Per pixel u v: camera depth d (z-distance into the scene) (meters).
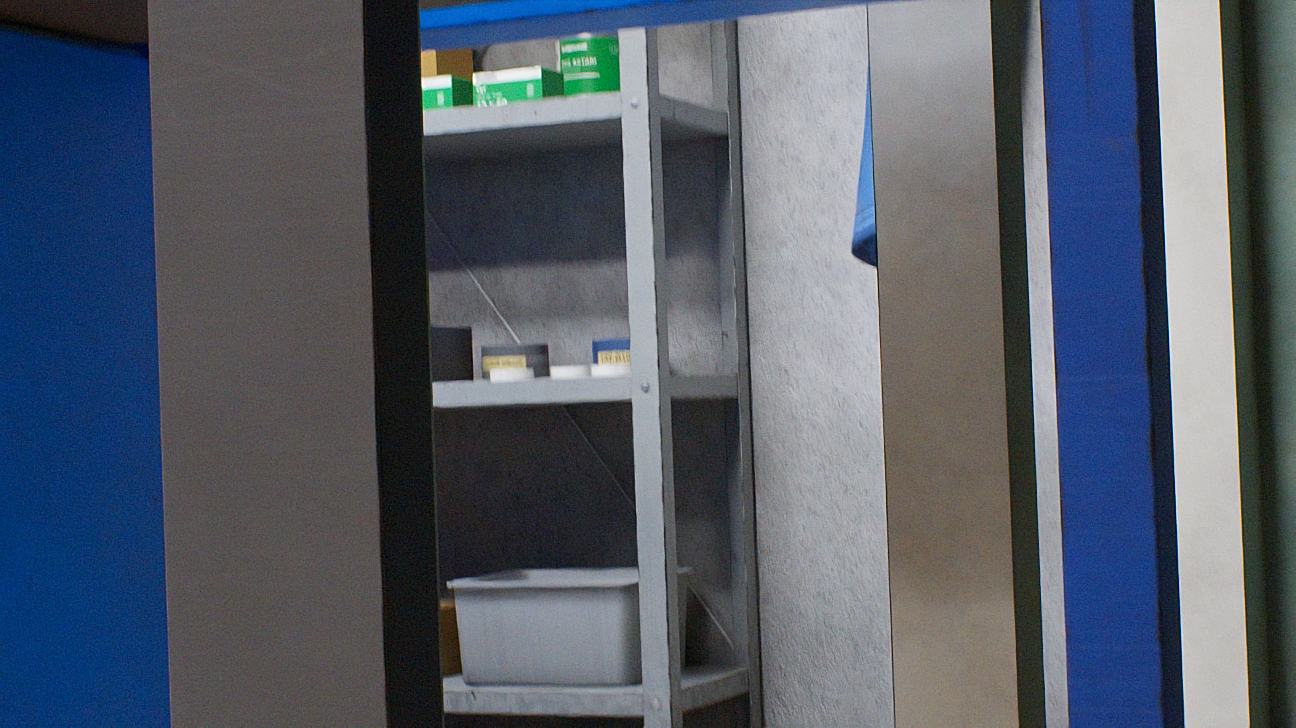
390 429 1.017
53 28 1.927
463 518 3.382
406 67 1.042
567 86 3.173
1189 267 2.848
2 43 1.855
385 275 1.018
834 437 3.167
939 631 1.929
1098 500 0.991
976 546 1.917
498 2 1.919
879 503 3.142
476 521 3.373
